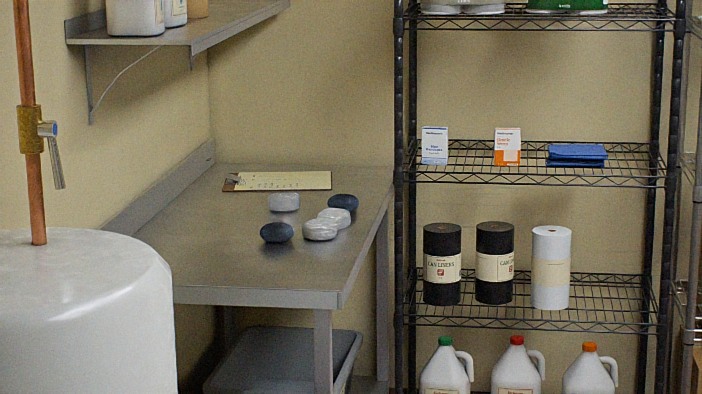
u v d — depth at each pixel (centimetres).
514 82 361.4
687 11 345.2
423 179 372.9
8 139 229.1
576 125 362.0
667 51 352.8
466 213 373.7
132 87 301.7
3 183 227.4
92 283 162.7
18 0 170.7
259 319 392.5
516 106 363.1
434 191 373.4
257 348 383.4
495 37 358.8
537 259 336.0
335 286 258.9
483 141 364.9
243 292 259.7
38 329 152.2
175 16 274.2
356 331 377.9
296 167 371.2
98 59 276.9
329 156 375.3
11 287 161.0
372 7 361.7
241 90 374.0
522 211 371.0
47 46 246.9
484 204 372.2
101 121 279.9
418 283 381.7
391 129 370.3
